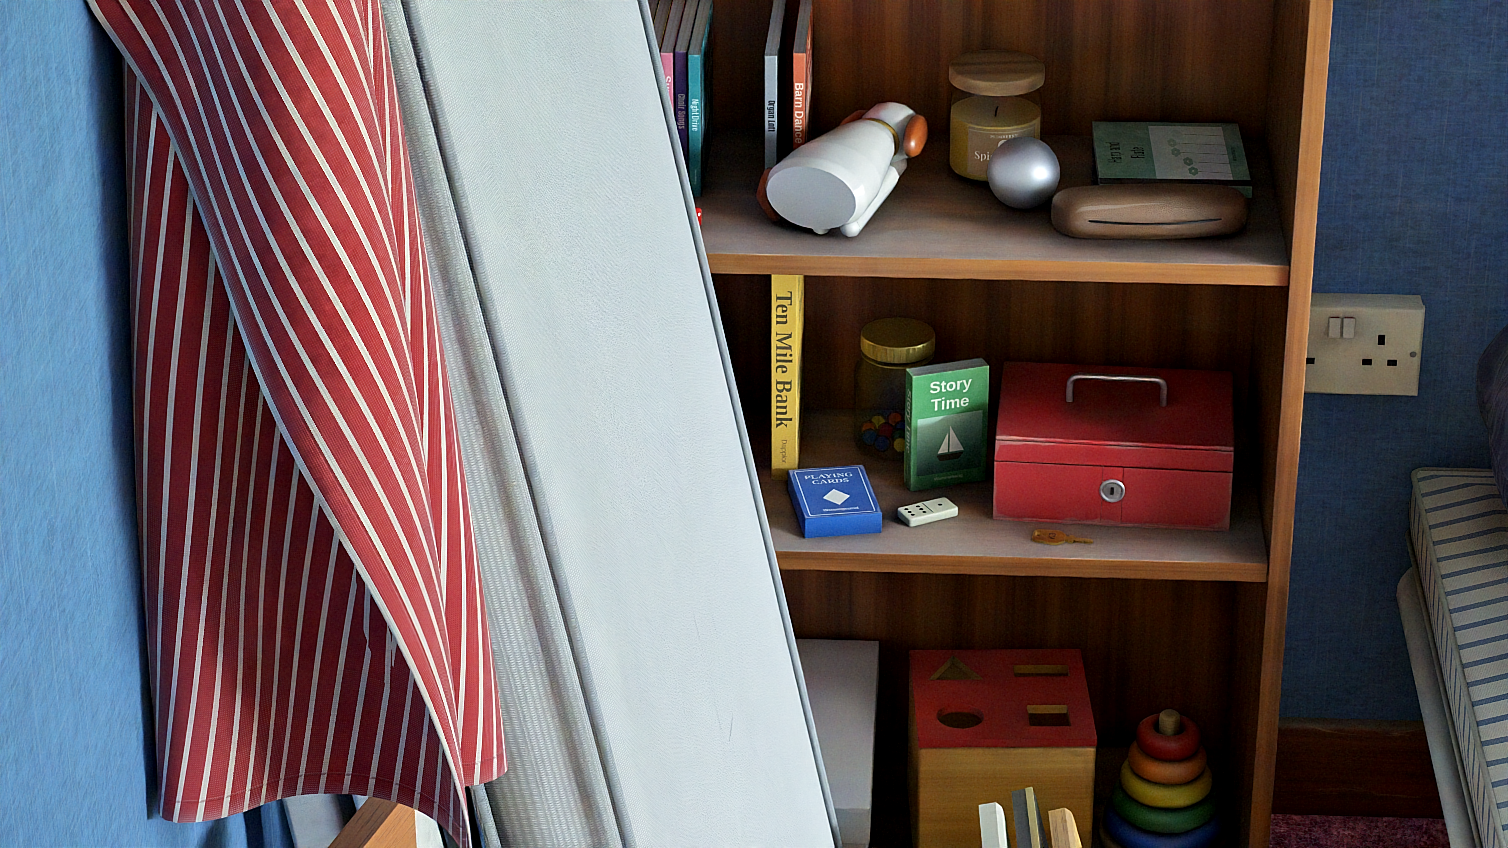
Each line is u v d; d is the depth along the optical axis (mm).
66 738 1472
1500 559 2950
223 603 1597
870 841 3135
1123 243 2796
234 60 1463
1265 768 2955
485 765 1675
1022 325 3092
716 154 2970
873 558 2895
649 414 2134
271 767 1652
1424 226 3058
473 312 1762
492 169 1784
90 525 1504
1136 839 3083
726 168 2941
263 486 1600
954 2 2962
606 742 1857
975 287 3079
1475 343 3106
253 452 1589
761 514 2562
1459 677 2791
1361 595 3226
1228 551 2893
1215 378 3008
